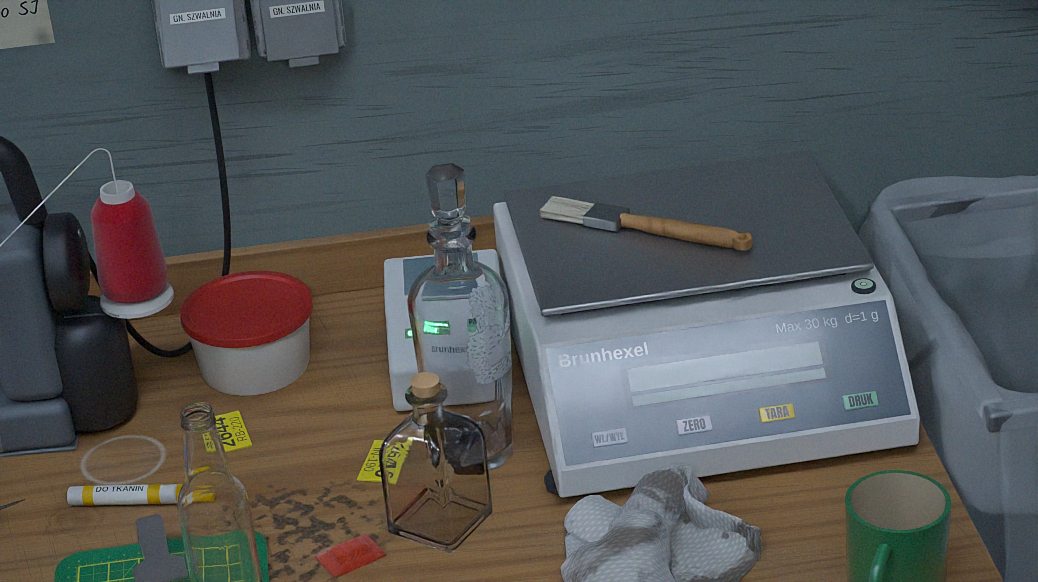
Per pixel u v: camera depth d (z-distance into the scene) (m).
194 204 2.185
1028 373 2.429
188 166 2.163
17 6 2.054
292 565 1.859
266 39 2.041
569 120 2.194
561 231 2.035
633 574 1.732
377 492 1.939
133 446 2.028
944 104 2.242
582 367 1.904
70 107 2.114
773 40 2.179
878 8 2.177
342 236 2.213
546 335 1.921
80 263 1.965
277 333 2.050
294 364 2.090
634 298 1.928
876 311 1.932
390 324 2.039
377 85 2.146
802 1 2.162
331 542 1.882
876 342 1.924
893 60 2.208
